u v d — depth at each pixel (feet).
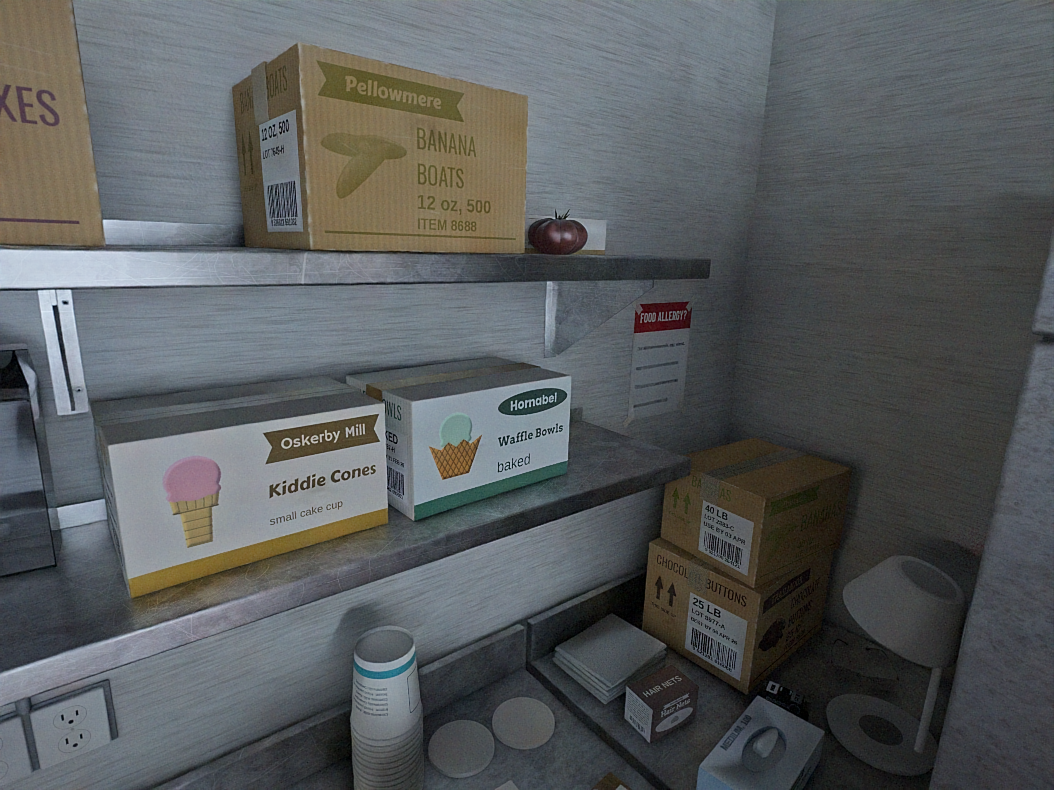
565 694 4.085
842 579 4.910
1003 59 3.694
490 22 3.269
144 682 2.860
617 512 4.822
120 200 2.426
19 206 1.580
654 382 4.770
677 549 4.491
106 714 2.749
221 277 1.822
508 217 2.567
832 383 4.774
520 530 2.820
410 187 2.246
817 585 4.608
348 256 2.050
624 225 4.213
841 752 3.660
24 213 1.588
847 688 4.204
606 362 4.385
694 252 4.753
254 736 3.268
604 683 4.003
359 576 2.333
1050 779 1.948
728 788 3.148
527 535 4.246
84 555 2.310
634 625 4.847
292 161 2.063
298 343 2.982
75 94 1.599
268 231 2.358
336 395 2.605
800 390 4.992
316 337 3.032
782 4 4.714
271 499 2.277
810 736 3.485
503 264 2.452
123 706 2.824
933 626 3.282
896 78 4.160
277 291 2.871
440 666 3.845
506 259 2.456
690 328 4.922
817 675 4.326
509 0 3.312
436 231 2.356
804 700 3.840
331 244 2.097
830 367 4.771
